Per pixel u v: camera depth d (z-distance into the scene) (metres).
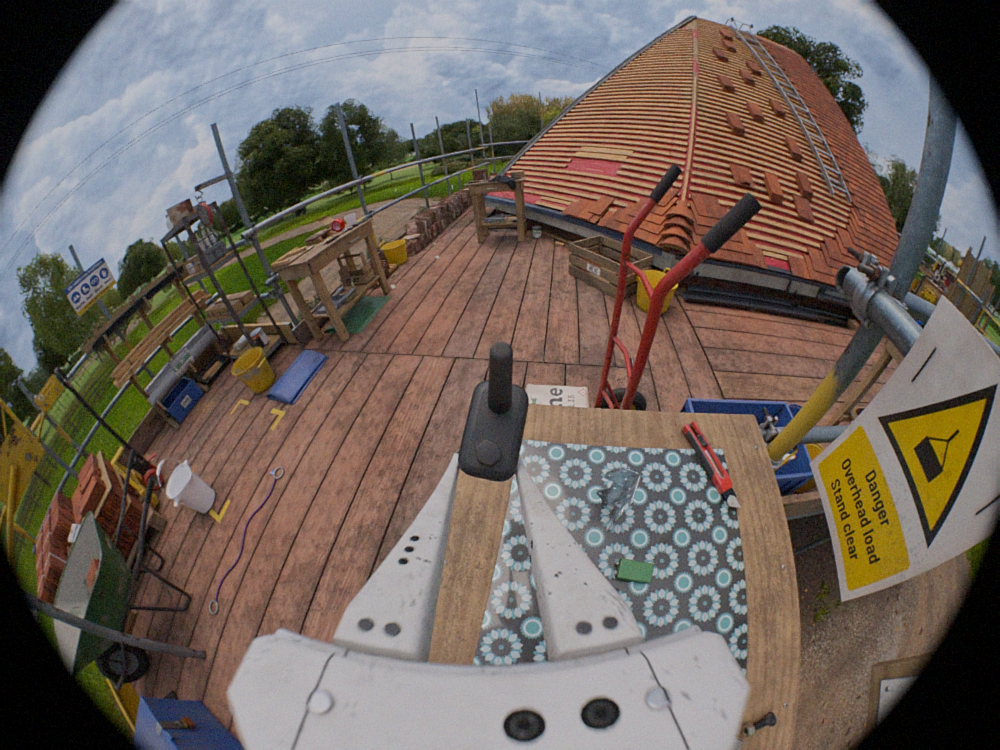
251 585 0.811
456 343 1.952
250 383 1.712
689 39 1.878
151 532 0.870
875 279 0.156
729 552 0.259
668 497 0.341
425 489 1.209
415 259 3.257
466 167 39.112
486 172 2.965
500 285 2.501
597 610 0.057
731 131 1.780
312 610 0.779
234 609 0.697
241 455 1.387
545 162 3.314
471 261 2.974
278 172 28.741
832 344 1.464
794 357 1.450
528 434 0.458
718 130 1.845
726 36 1.623
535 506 0.115
